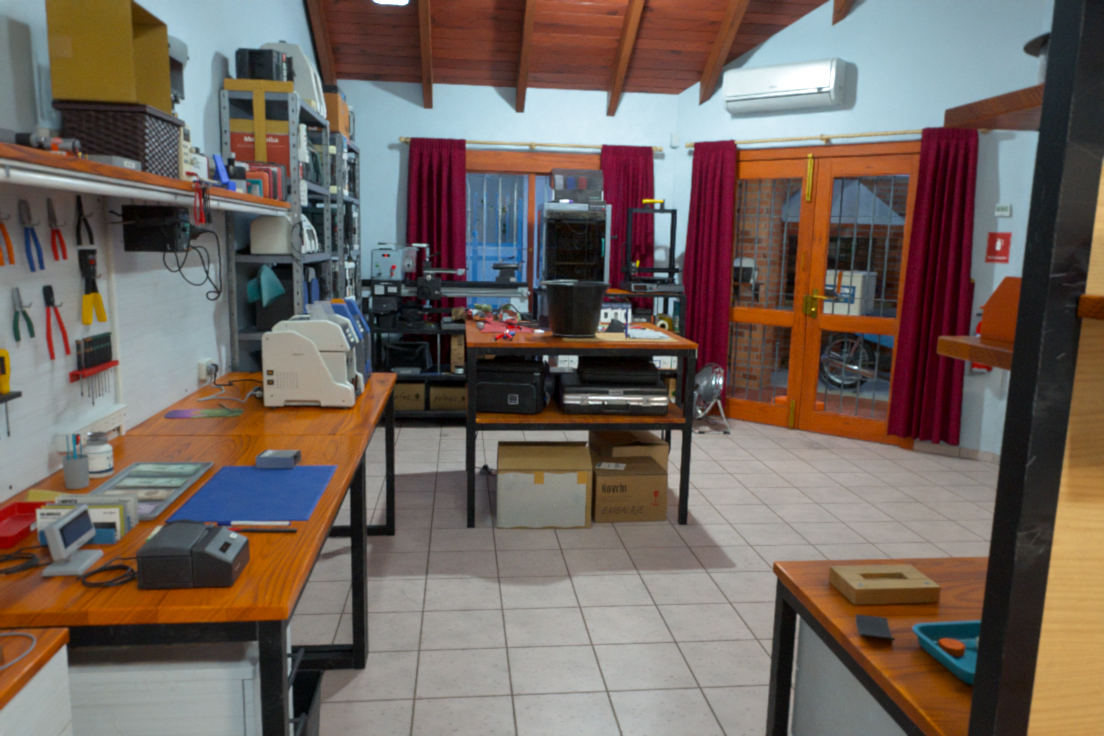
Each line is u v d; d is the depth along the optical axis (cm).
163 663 147.9
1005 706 83.4
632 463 427.0
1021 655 82.6
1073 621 82.9
